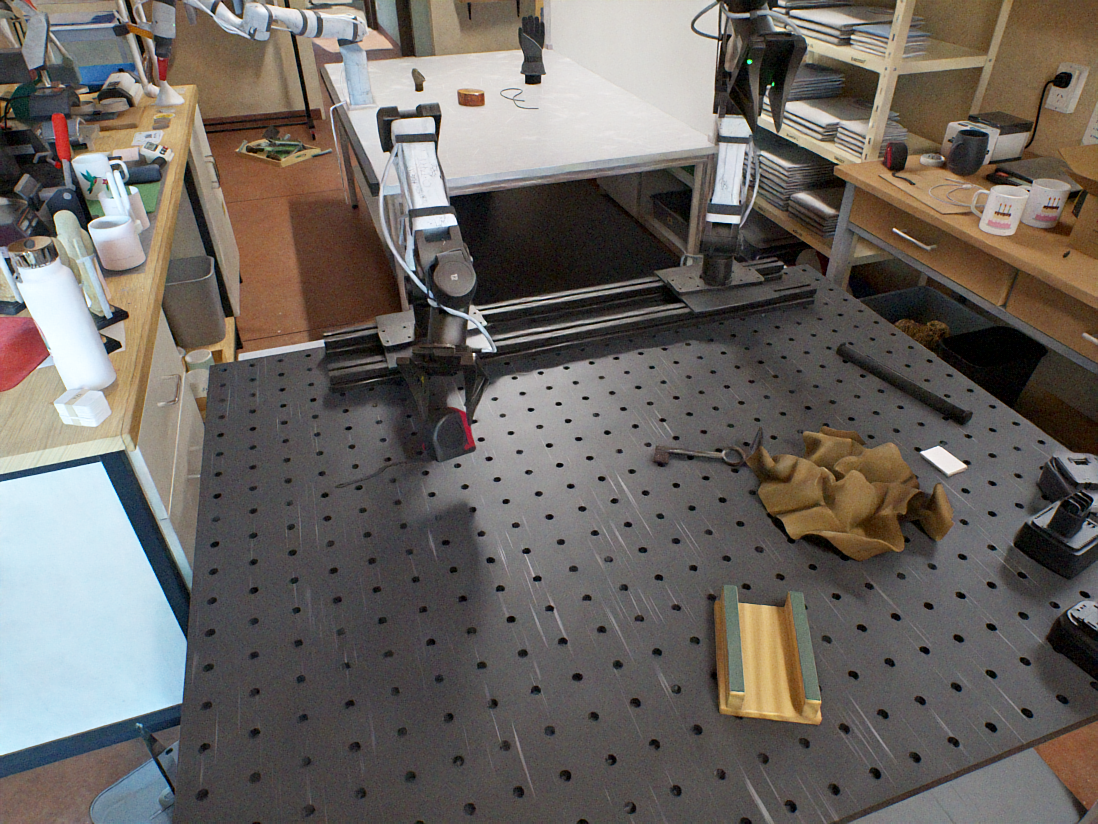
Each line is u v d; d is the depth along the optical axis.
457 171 2.438
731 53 1.319
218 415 1.283
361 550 1.028
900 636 0.911
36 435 1.136
